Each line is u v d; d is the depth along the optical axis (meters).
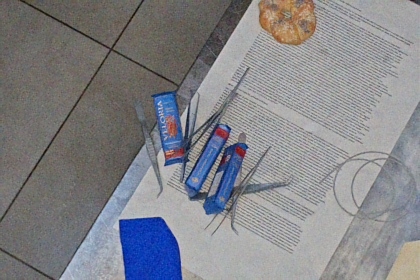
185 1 2.904
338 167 1.879
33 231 2.747
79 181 2.780
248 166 1.883
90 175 2.784
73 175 2.784
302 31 1.922
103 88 2.843
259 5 1.941
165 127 1.877
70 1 2.905
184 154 1.844
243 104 1.912
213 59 1.934
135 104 1.907
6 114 2.826
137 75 2.851
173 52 2.867
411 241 1.847
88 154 2.798
